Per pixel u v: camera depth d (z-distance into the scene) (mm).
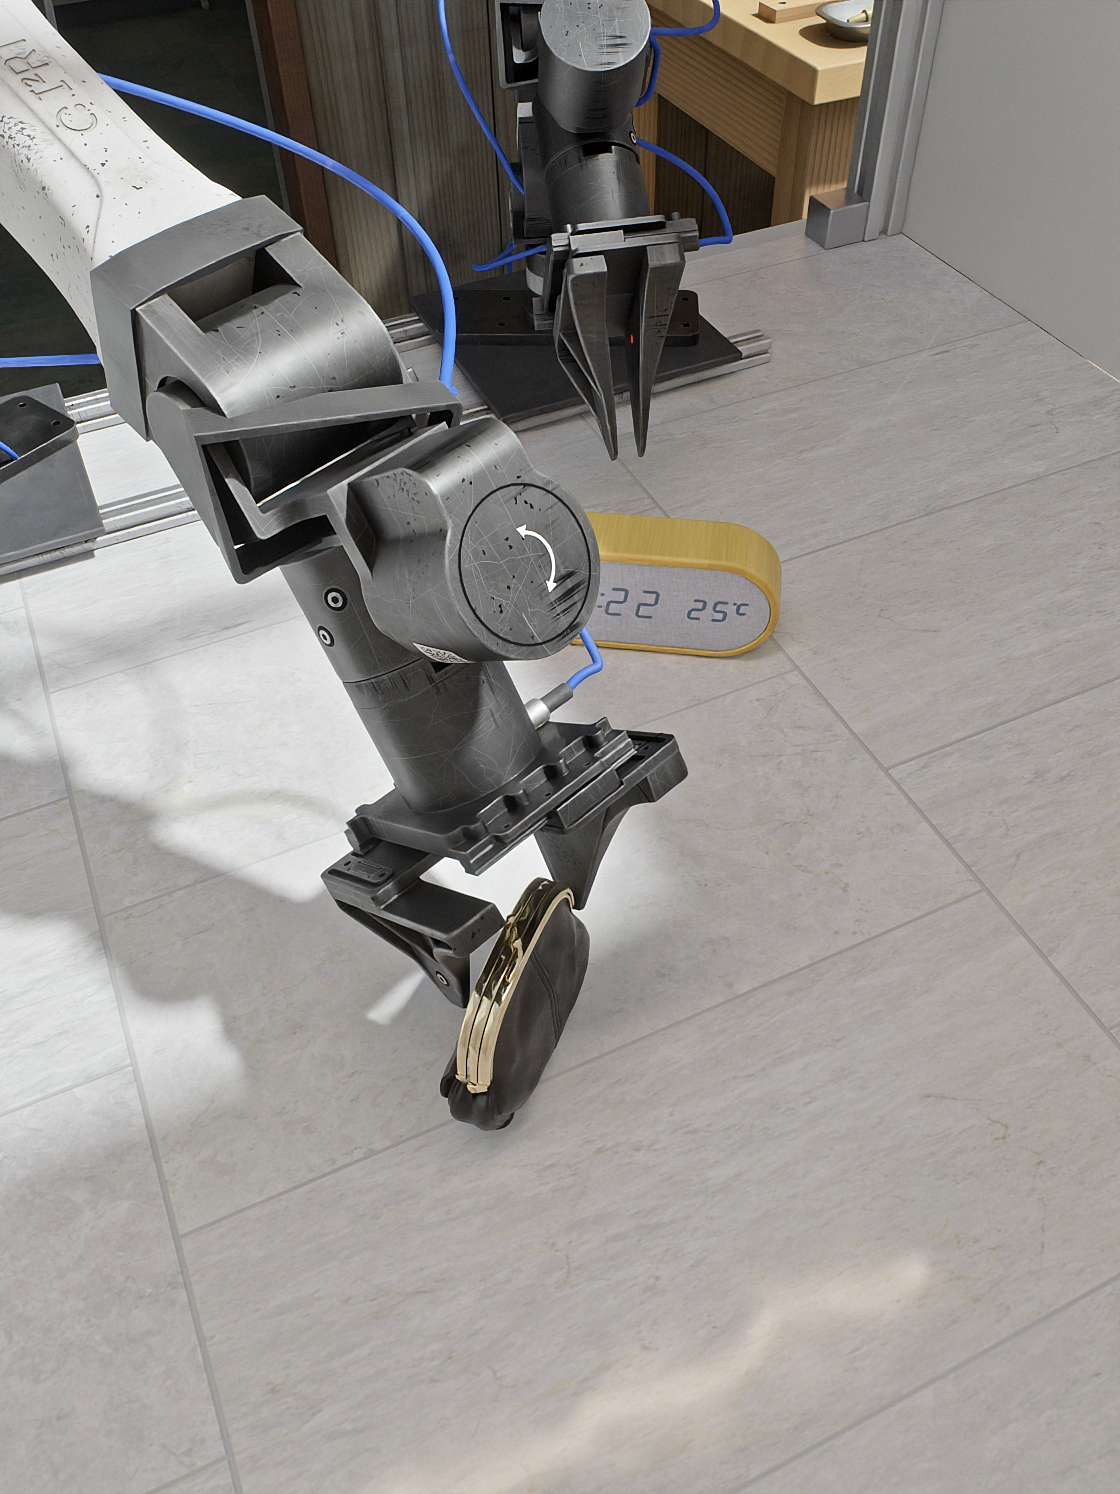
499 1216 496
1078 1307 465
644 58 621
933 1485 426
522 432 879
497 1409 447
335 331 389
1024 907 591
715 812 636
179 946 588
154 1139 522
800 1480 428
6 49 398
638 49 607
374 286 1767
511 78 703
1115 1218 488
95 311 385
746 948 579
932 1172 503
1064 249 912
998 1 890
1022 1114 519
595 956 578
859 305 992
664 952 579
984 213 976
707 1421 442
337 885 466
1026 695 688
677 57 1458
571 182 670
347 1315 471
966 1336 459
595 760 434
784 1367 454
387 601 374
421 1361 459
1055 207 906
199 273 380
